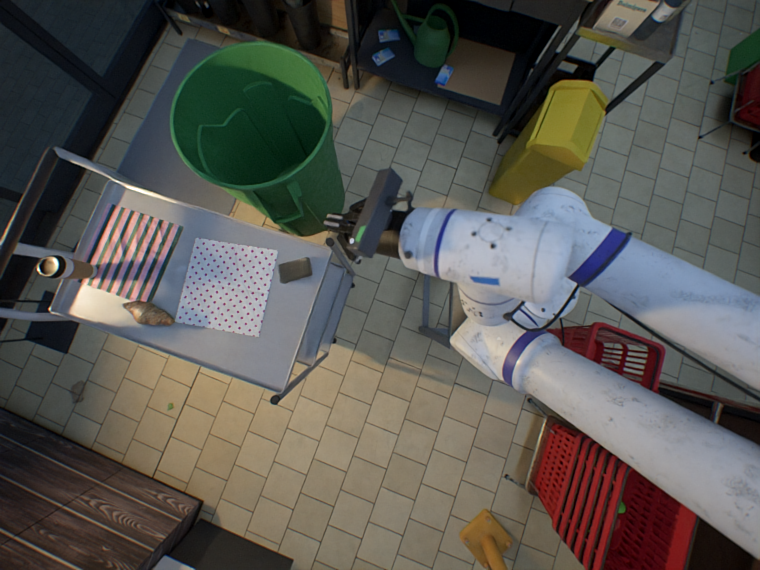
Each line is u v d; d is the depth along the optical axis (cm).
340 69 168.8
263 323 76.5
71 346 162.8
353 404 157.1
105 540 109.2
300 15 146.3
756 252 166.3
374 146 177.6
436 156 176.3
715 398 106.3
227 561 133.3
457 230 31.2
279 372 74.7
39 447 136.7
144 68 187.0
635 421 39.9
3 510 105.1
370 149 177.4
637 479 112.3
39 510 110.1
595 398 44.6
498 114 161.0
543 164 126.5
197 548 133.9
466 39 167.0
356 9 152.6
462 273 31.9
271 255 78.9
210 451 154.4
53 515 110.4
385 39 166.5
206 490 151.8
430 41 149.6
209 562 129.9
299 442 154.7
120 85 180.9
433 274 35.8
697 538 110.4
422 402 156.9
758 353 29.1
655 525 101.1
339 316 141.8
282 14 170.6
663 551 95.9
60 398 158.9
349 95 182.6
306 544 147.8
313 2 143.5
